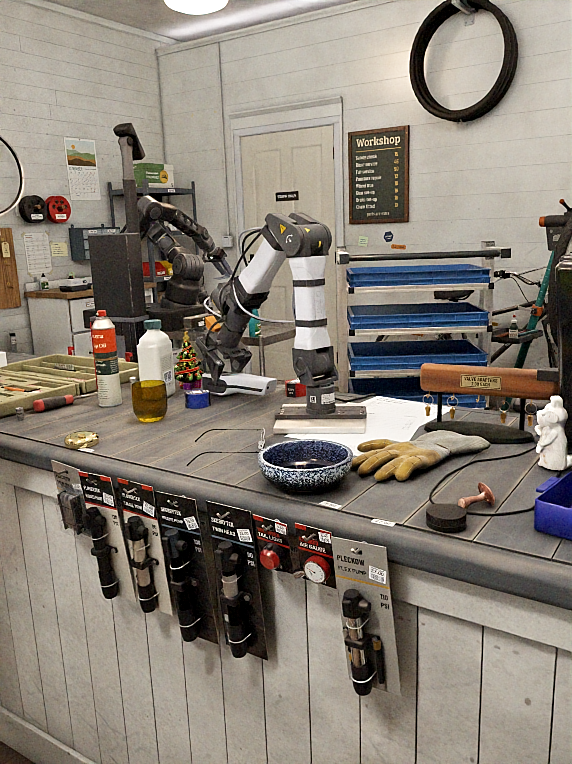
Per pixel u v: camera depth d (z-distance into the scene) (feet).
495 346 15.297
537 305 11.841
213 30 18.537
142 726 4.635
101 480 3.989
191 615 3.799
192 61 18.258
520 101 13.914
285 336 10.447
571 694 2.837
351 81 15.864
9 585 5.224
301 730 3.779
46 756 5.394
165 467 4.005
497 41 13.917
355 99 15.905
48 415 5.250
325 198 16.905
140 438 4.586
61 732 5.262
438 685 3.204
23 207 15.610
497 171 14.462
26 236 15.964
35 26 15.623
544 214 14.123
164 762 4.583
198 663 4.158
